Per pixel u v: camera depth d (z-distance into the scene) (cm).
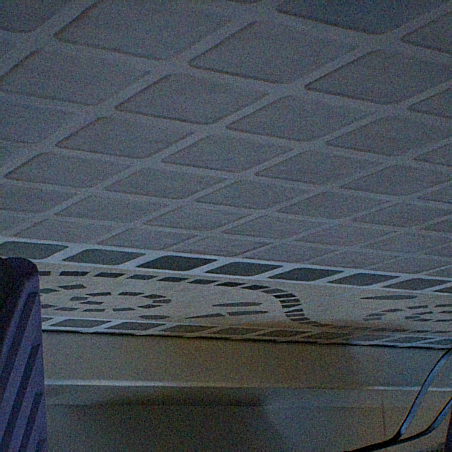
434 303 37.9
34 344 10.7
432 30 15.7
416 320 41.3
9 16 14.5
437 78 17.5
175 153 20.5
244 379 43.4
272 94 17.8
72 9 14.4
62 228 25.4
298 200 24.1
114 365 40.4
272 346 44.4
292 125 19.3
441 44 16.2
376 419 56.2
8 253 27.6
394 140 20.4
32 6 14.3
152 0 14.3
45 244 26.8
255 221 25.7
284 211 24.9
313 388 45.4
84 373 39.7
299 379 44.9
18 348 9.7
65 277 30.7
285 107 18.4
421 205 25.0
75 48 15.6
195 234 26.6
